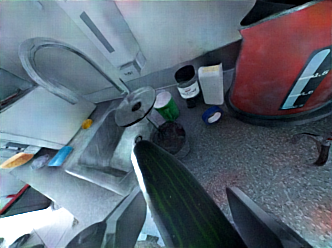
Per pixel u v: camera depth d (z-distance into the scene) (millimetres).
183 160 308
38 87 621
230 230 60
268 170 225
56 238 1455
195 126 350
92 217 351
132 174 361
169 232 55
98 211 352
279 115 239
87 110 788
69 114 707
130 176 361
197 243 52
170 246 55
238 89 248
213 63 407
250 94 231
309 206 192
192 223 55
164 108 343
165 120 430
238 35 337
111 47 360
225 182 241
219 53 376
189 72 352
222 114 305
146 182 68
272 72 184
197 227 55
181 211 57
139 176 74
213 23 326
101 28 323
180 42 381
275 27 154
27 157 792
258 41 172
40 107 619
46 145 630
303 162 216
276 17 149
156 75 515
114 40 339
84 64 591
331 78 180
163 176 66
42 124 621
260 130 265
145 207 82
